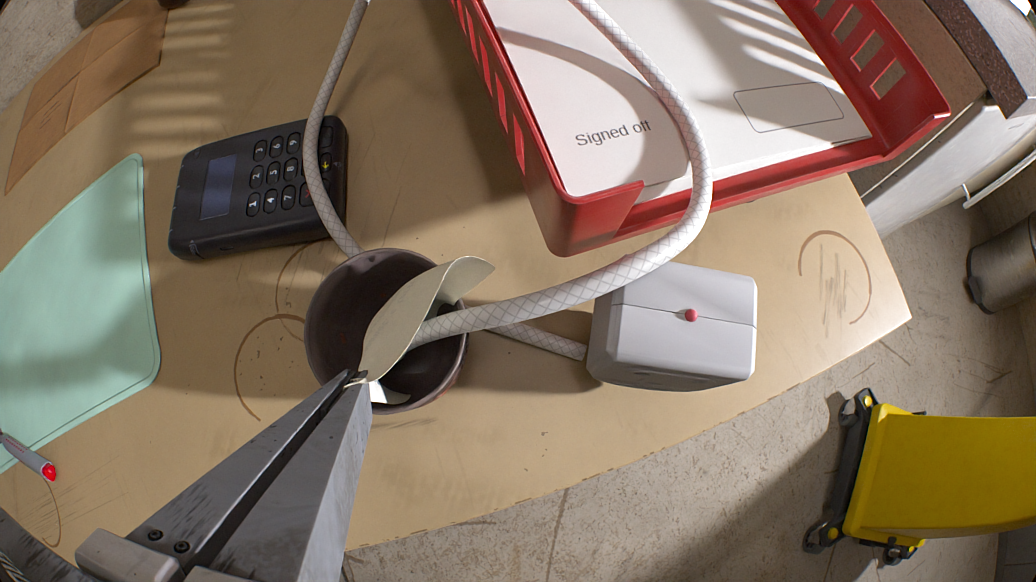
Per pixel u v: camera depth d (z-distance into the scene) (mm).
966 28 193
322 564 79
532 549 896
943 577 808
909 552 774
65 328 263
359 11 263
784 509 910
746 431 962
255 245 271
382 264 218
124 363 258
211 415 253
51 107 333
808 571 862
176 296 274
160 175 301
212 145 280
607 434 255
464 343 197
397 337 170
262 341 267
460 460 250
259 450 102
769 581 861
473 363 265
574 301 173
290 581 62
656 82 223
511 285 278
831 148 231
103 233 286
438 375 249
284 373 262
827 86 240
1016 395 957
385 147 304
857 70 236
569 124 225
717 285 180
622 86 233
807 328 272
